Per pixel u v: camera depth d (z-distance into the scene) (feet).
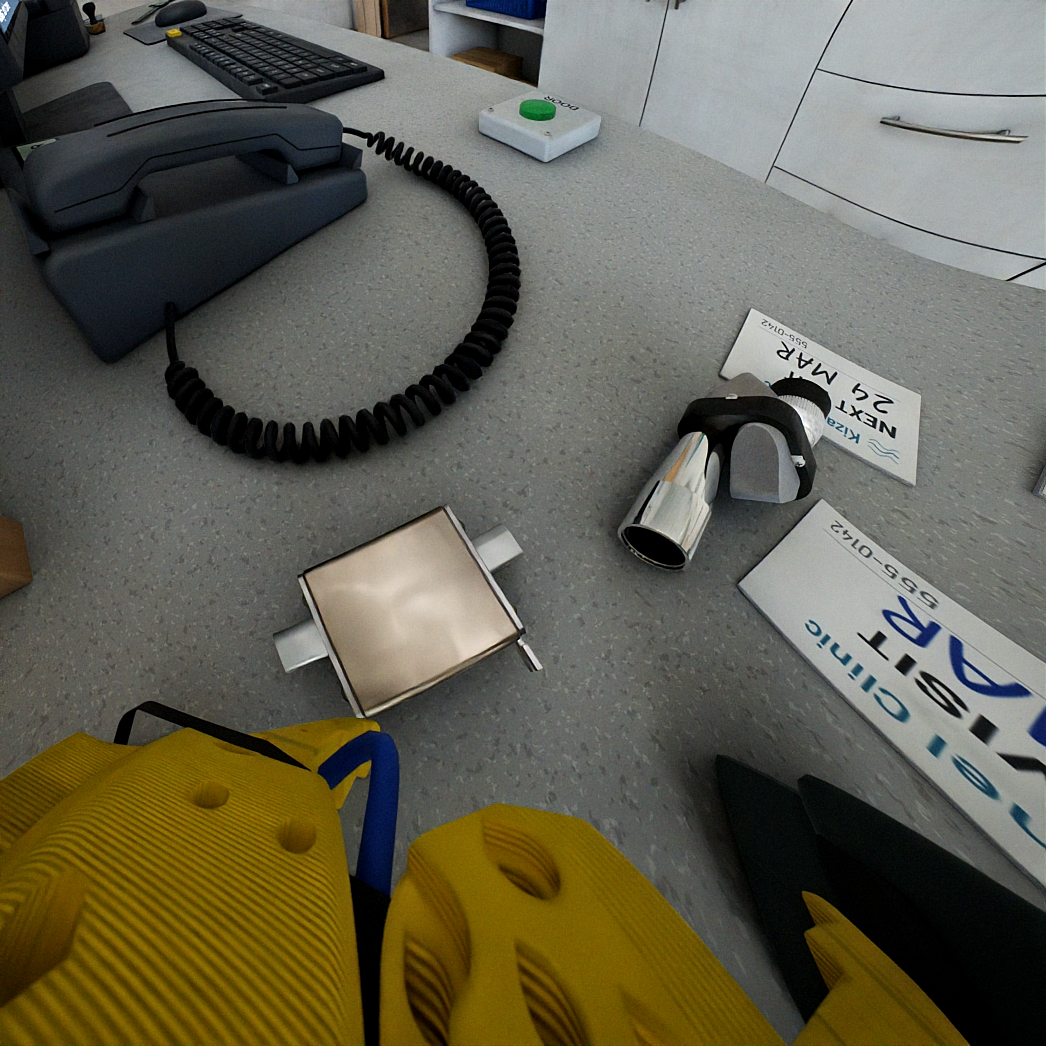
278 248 0.878
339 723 0.248
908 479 0.452
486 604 0.369
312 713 0.376
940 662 0.349
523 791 0.315
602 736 0.336
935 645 0.356
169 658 0.416
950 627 0.364
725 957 0.271
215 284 0.808
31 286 0.907
